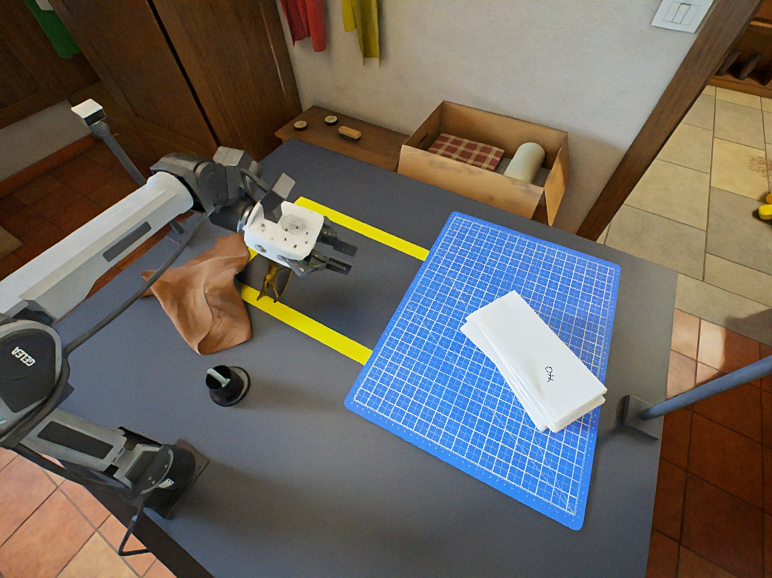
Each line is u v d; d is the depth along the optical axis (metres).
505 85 1.308
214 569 0.511
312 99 1.884
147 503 0.520
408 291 0.798
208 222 0.944
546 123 1.330
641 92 1.102
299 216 0.553
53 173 2.313
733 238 1.885
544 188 1.037
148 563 1.099
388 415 0.637
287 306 0.782
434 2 1.227
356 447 0.609
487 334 0.668
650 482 0.570
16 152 2.149
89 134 2.440
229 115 1.592
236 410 0.649
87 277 0.343
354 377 0.683
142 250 1.891
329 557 0.519
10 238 1.871
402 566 0.511
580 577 0.500
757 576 1.055
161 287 0.795
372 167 1.076
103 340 0.738
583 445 0.602
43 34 1.962
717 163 2.279
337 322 0.756
